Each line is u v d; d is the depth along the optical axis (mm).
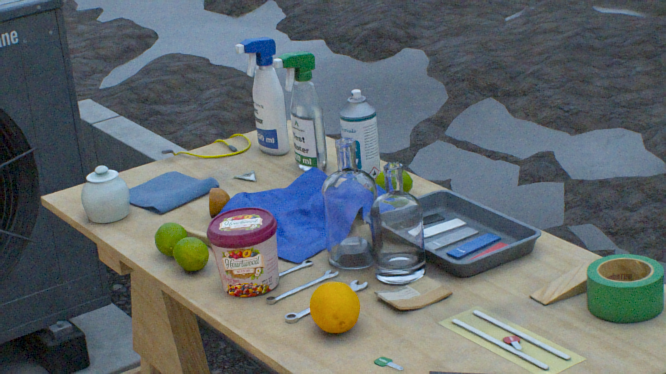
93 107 4298
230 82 6636
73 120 3370
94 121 4178
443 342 2095
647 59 6103
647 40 6214
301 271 2361
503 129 5901
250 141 2934
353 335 2142
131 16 8081
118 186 2616
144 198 2698
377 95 6452
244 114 6328
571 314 2133
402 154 5843
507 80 6264
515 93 6115
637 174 5298
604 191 5099
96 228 2613
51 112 3331
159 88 6625
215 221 2305
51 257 3448
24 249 3403
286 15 7725
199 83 6736
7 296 3415
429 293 2228
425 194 2514
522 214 5155
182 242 2386
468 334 2108
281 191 2648
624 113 5815
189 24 7829
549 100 5958
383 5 7234
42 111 3318
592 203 5070
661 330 2062
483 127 5954
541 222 5071
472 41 6643
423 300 2212
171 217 2625
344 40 7027
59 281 3479
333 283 2147
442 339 2103
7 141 3700
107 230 2600
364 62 6802
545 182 5357
